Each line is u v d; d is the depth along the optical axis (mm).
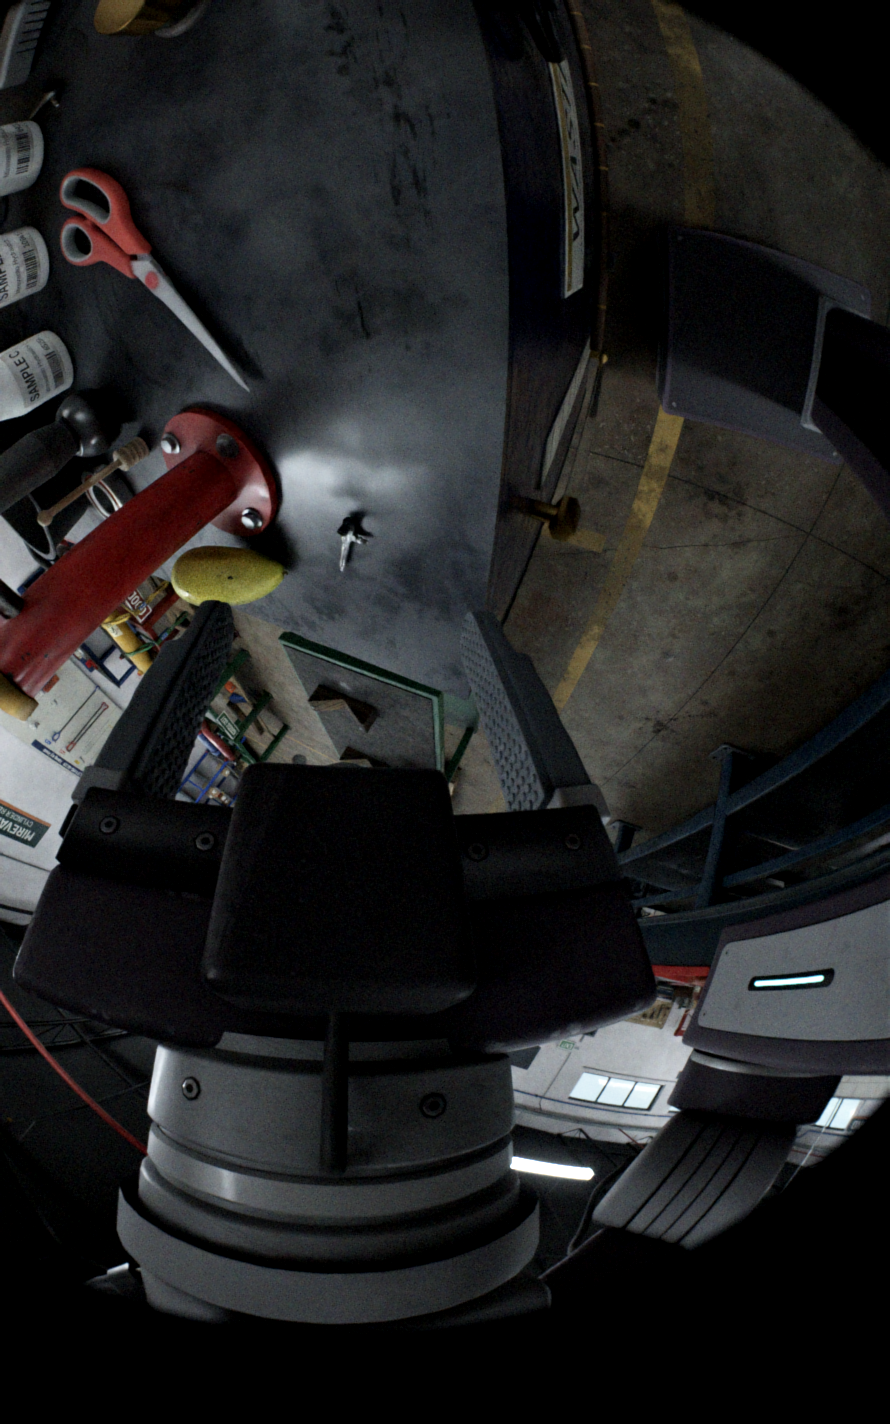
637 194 412
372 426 199
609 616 1344
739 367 450
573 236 212
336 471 235
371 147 87
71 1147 873
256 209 125
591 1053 4373
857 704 615
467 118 65
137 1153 1180
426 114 68
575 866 65
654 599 1182
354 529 257
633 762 1846
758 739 1235
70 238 159
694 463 815
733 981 101
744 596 950
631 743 1754
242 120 85
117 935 51
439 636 300
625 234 508
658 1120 2602
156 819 73
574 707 1811
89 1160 835
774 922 100
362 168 96
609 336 724
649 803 2024
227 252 149
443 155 82
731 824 1162
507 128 69
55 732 3793
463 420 171
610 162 380
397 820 53
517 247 112
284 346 184
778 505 713
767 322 350
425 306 138
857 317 168
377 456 212
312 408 208
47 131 85
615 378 795
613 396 832
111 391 277
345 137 86
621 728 1722
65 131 87
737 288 346
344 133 84
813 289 234
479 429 170
